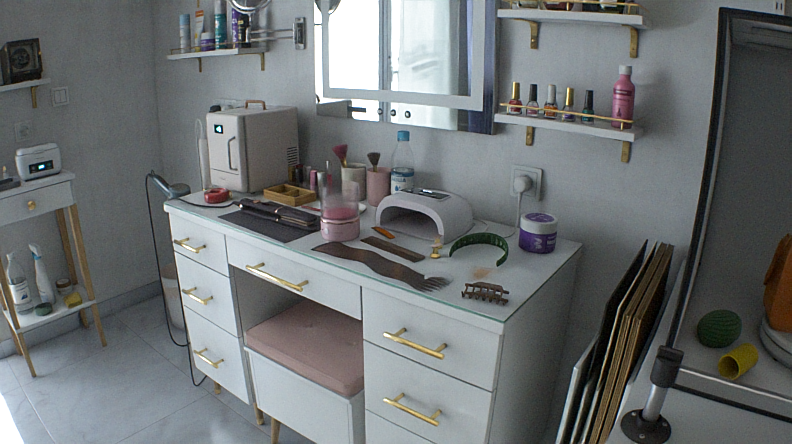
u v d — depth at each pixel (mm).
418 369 1030
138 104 2225
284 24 1627
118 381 1823
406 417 1097
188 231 1479
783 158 813
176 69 2121
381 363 1096
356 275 1051
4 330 1875
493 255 1126
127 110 2186
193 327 1650
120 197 2263
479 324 890
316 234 1249
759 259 887
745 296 840
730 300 829
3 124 1717
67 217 2056
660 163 1031
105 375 1851
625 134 953
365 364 1130
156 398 1748
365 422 1196
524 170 1247
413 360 1038
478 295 910
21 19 1656
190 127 2160
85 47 1931
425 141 1417
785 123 792
